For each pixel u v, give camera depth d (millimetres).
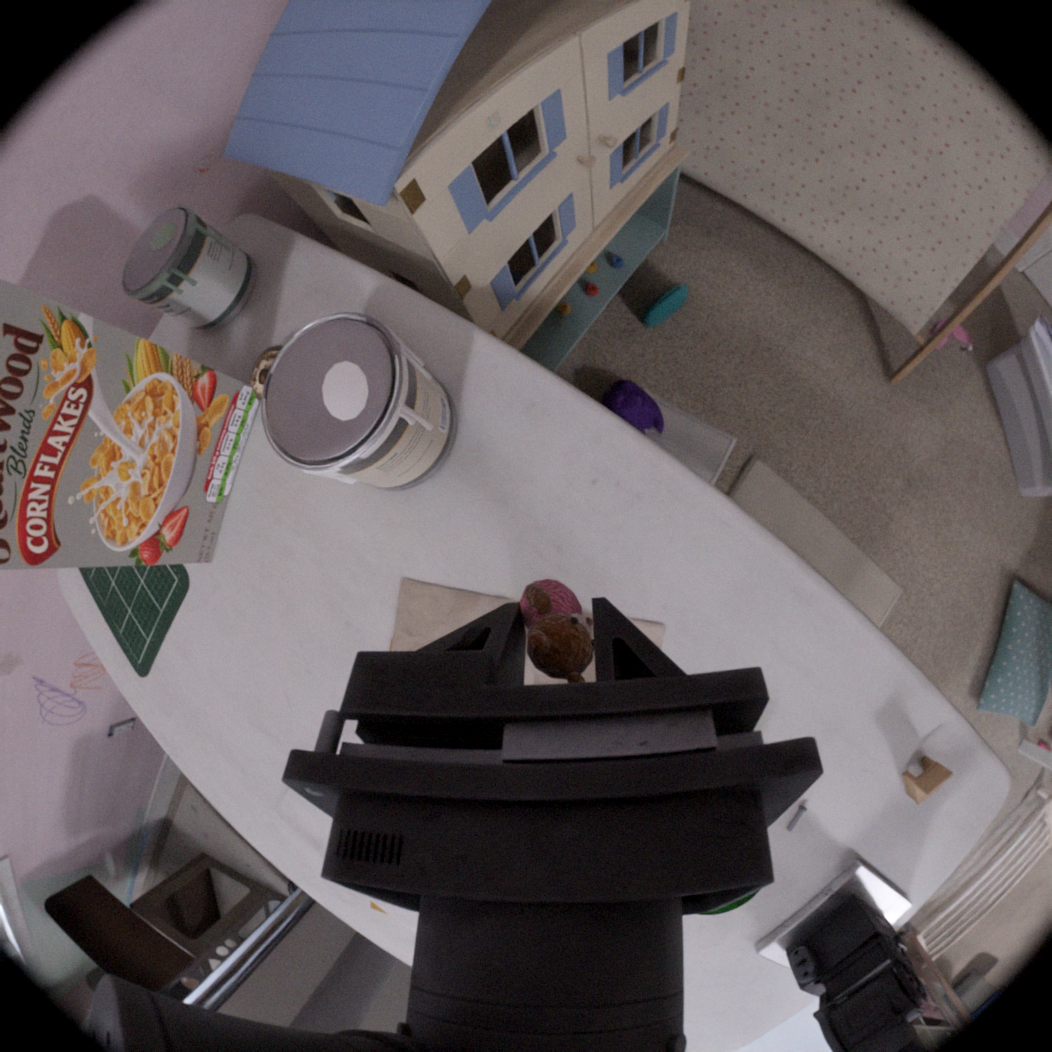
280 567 420
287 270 428
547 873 67
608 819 73
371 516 406
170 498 351
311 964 620
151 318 488
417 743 100
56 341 187
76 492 247
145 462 309
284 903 1034
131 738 958
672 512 369
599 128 501
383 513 404
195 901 1191
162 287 330
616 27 333
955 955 827
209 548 423
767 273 1047
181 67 242
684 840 68
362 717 94
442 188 390
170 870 1339
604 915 64
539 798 75
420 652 103
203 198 427
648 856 67
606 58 377
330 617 411
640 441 374
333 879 74
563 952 58
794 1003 327
